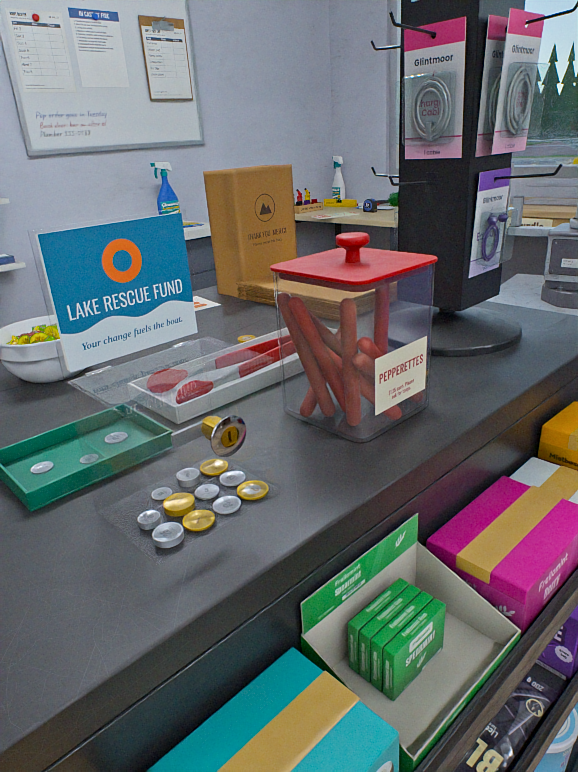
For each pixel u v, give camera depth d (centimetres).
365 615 50.9
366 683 51.1
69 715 32.4
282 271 56.0
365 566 52.2
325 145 334.5
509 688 50.9
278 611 45.5
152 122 257.0
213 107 277.6
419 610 51.2
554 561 55.0
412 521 56.2
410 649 48.7
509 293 183.0
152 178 265.1
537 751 66.3
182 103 264.6
